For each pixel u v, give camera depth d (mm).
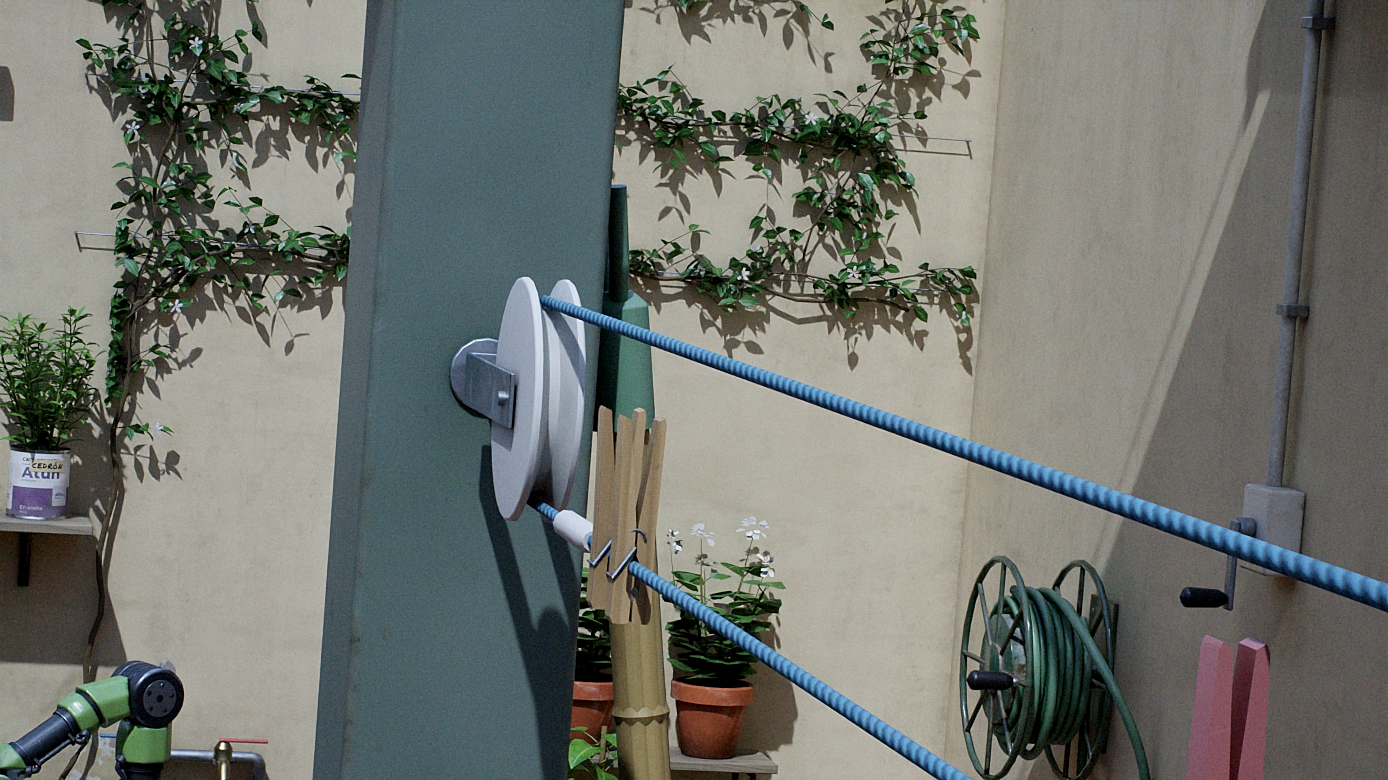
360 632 1636
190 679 6547
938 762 936
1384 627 4943
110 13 6418
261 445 6537
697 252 6671
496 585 1646
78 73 6416
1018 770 6416
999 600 5981
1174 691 5698
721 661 6562
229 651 6557
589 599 1346
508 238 1634
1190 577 5660
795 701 6781
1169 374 5801
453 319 1632
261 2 6471
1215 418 5596
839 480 6762
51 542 6476
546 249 1638
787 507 6746
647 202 6644
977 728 6658
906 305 6760
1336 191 5191
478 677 1648
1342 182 5172
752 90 6666
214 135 6474
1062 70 6407
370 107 1674
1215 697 741
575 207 1639
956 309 6780
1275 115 5431
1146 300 5924
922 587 6813
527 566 1649
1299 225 5256
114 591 6506
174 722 6548
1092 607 6066
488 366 1548
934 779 6849
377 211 1631
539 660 1653
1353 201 5130
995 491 6637
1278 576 5235
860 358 6751
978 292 6786
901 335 6763
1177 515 779
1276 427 5277
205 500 6525
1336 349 5158
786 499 6745
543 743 1657
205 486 6523
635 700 1704
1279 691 5287
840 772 6811
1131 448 5952
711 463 6710
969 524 6777
